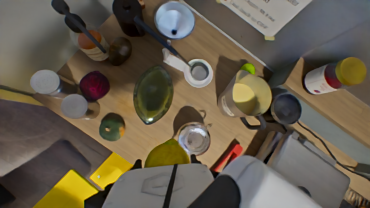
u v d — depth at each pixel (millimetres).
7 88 667
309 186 462
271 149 521
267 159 509
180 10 522
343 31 384
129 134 524
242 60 615
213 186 60
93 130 510
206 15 593
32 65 676
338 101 500
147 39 570
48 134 1291
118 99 532
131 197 128
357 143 534
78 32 395
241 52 618
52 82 428
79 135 1321
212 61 596
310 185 463
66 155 1291
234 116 516
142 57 560
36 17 583
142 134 530
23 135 1267
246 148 576
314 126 593
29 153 1258
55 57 741
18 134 1263
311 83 457
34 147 1267
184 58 582
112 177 1308
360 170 611
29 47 624
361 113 507
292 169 461
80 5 690
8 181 1221
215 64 597
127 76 545
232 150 538
